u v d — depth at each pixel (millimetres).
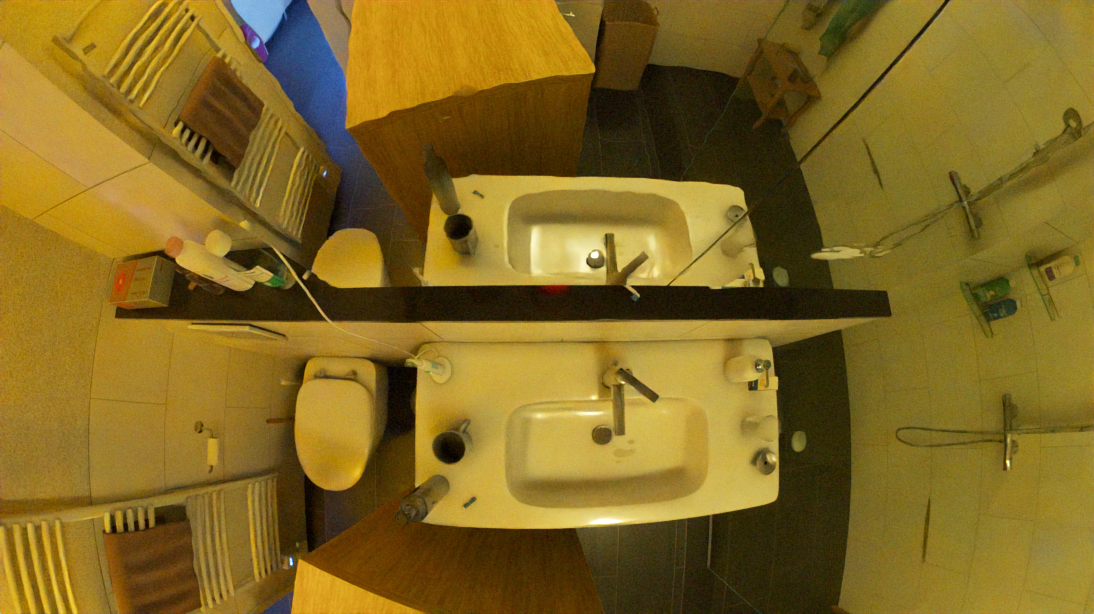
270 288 659
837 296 649
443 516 814
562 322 654
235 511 1071
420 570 733
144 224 505
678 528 1550
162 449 782
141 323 750
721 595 1432
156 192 417
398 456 1650
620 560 1516
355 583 584
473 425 872
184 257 478
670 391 889
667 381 895
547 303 648
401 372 1753
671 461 959
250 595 1005
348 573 610
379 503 1588
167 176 386
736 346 915
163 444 790
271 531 1189
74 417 476
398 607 566
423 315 643
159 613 504
